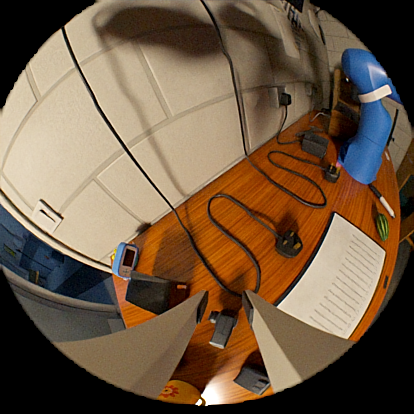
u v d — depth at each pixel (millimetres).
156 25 95
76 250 245
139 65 147
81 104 127
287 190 293
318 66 409
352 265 104
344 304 64
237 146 404
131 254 269
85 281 1116
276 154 396
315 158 322
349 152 211
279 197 289
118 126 198
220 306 172
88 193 219
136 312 184
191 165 348
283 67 301
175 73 193
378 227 92
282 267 185
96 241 282
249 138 416
